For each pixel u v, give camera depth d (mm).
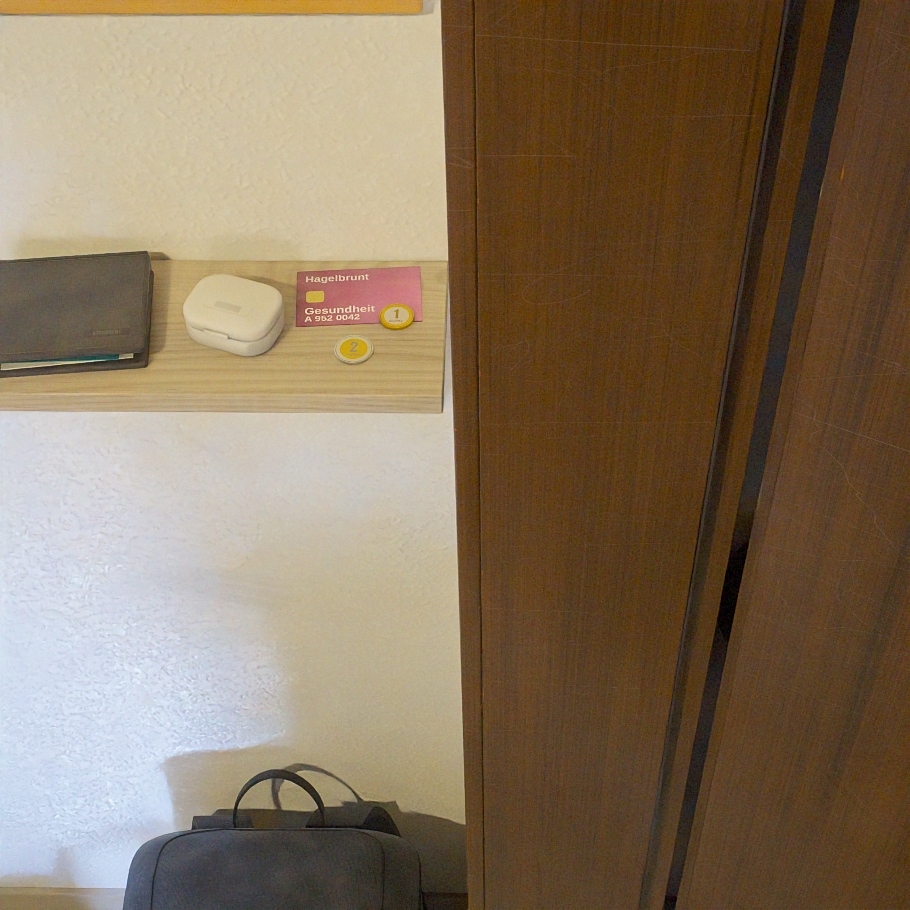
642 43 726
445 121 770
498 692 1157
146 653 1484
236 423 1230
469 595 1074
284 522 1324
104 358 1022
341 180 1041
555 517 996
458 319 873
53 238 1087
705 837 1307
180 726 1585
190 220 1071
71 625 1451
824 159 1017
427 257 1091
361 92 987
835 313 840
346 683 1515
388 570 1373
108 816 1736
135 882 1532
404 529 1327
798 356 910
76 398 1019
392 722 1568
